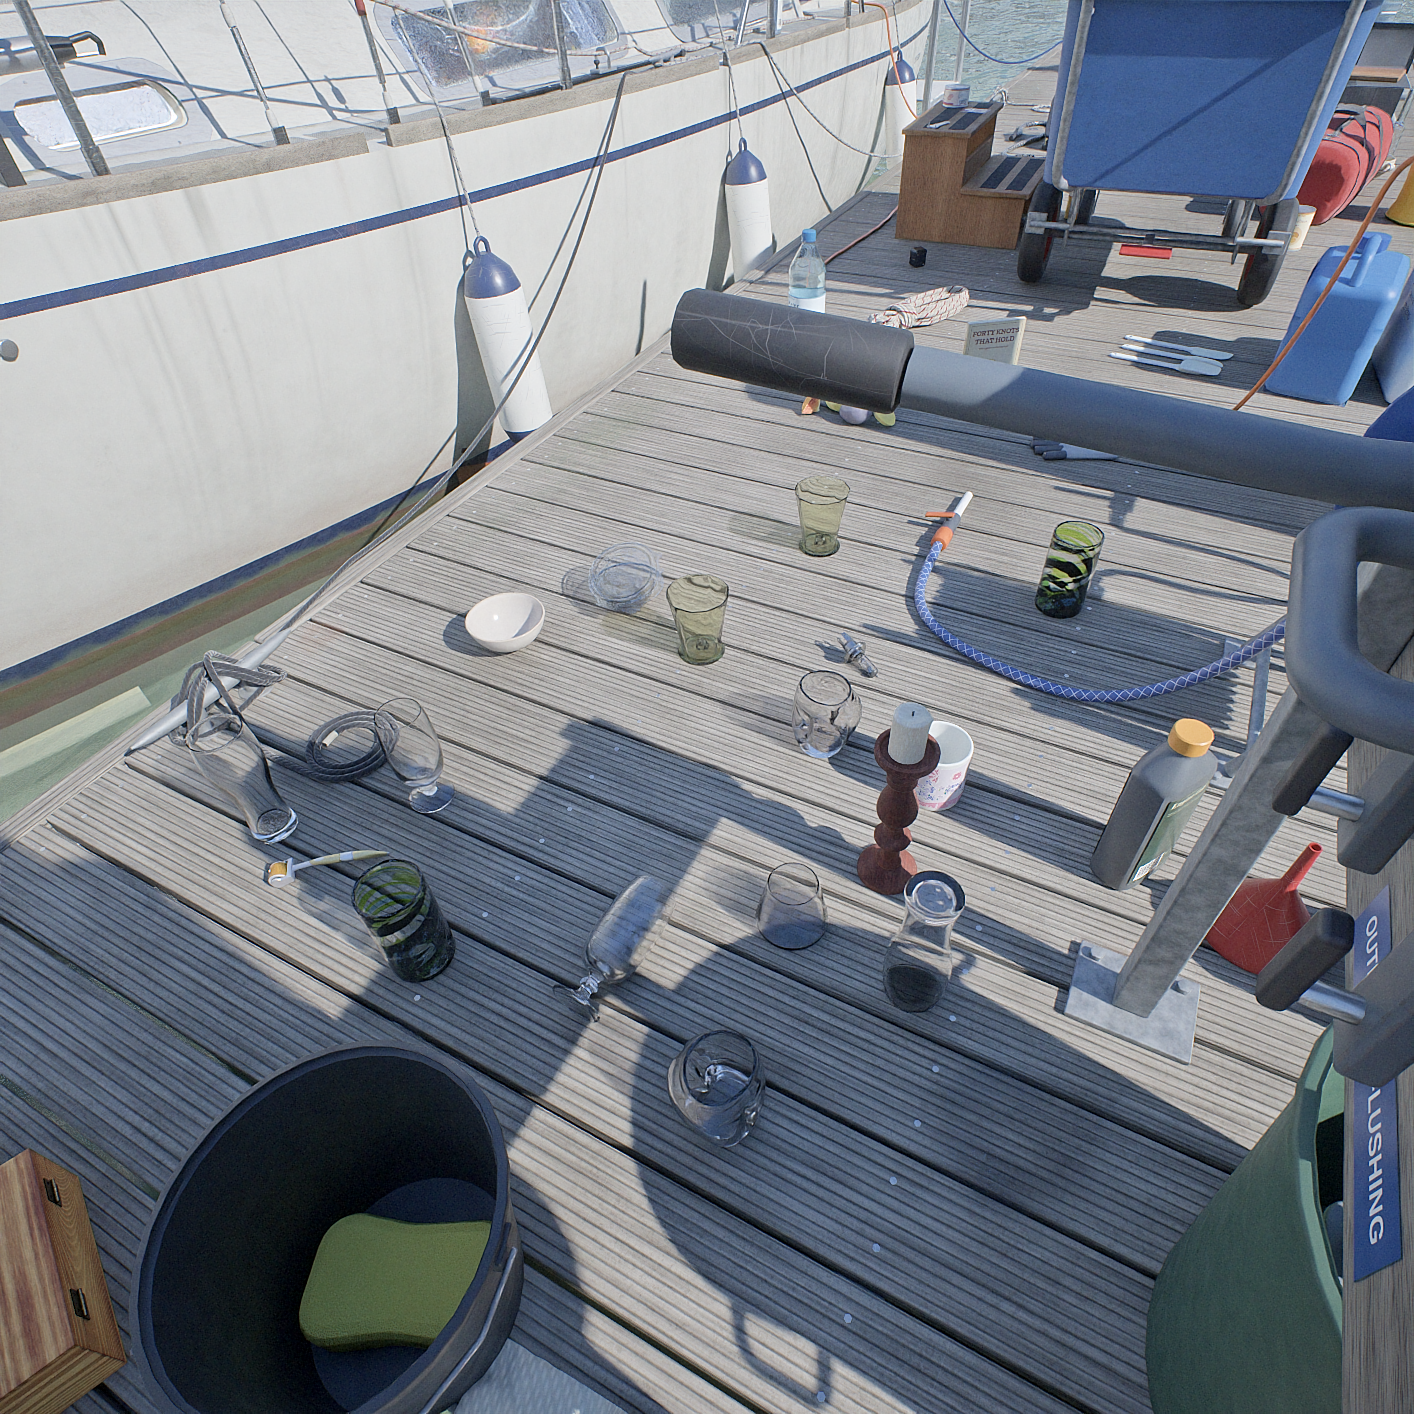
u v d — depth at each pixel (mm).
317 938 1061
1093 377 2089
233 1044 969
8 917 1102
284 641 1481
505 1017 979
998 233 2758
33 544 1818
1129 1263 797
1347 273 1834
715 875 1106
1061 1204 824
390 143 1896
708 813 1178
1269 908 963
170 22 1864
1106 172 2104
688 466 1869
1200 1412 614
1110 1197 827
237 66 1939
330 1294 742
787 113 3174
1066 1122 877
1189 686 1194
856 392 379
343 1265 757
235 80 1933
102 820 1210
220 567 2252
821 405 2044
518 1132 890
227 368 1857
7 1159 890
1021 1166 849
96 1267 806
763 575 1565
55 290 1560
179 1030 987
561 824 1174
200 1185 665
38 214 1494
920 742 909
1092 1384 726
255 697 1367
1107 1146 859
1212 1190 827
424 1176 851
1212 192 2046
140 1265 605
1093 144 2077
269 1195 732
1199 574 1518
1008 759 1227
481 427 2603
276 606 2683
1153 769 942
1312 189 2763
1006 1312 764
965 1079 911
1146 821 969
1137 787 957
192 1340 619
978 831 1139
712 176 2872
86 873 1146
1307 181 2759
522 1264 788
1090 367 2130
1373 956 460
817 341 375
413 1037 967
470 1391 727
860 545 1620
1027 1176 842
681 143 2656
